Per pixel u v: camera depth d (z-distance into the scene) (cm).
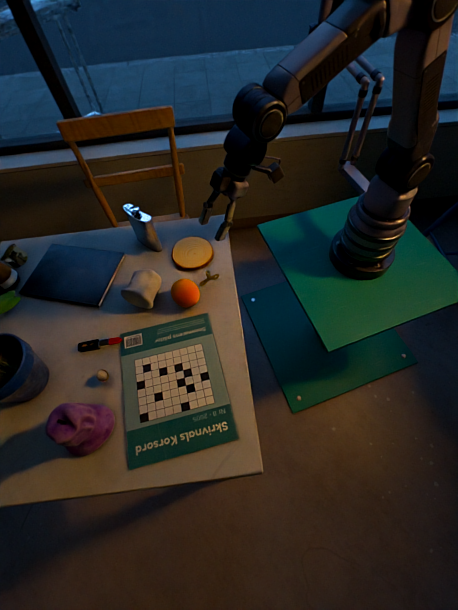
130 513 108.6
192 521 106.8
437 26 39.4
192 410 57.0
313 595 94.9
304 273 95.7
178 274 75.3
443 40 42.7
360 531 103.4
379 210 75.6
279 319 148.8
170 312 69.4
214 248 79.5
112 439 55.0
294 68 36.8
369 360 135.7
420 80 46.8
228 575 98.3
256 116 37.3
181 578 98.3
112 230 84.7
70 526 107.0
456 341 140.2
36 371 56.4
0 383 53.4
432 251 98.7
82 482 51.4
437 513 105.2
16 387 51.7
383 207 74.5
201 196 160.0
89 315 69.7
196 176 149.0
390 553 99.8
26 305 71.9
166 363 62.3
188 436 54.6
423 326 145.1
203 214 53.8
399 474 112.2
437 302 88.2
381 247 83.1
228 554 101.3
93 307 70.9
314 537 103.0
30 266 78.6
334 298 90.3
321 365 135.3
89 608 94.6
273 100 37.0
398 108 54.6
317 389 129.6
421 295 89.7
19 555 102.6
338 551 100.7
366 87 73.3
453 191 178.7
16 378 51.0
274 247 102.0
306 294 91.4
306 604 93.8
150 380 60.5
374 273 90.3
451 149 152.9
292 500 109.2
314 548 101.4
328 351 81.3
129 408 57.6
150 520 107.3
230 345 64.4
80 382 61.1
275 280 163.2
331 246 96.6
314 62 36.2
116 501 110.8
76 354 64.5
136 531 105.6
